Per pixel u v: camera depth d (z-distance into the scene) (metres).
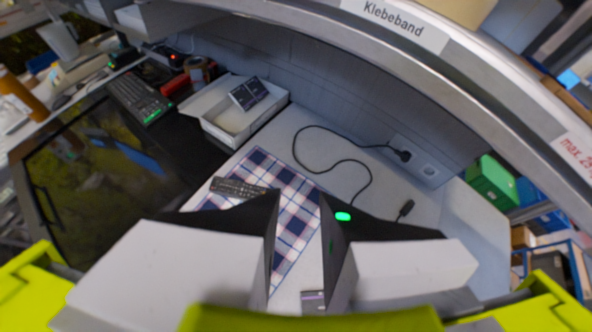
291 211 0.489
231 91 0.585
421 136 0.500
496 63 0.061
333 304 0.054
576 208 0.066
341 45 0.103
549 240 1.857
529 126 0.065
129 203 0.431
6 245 0.852
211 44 0.680
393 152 0.602
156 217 0.051
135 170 0.481
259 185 0.511
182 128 0.567
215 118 0.602
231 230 0.051
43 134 0.456
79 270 0.308
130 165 0.485
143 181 0.470
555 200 0.074
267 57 0.601
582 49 0.240
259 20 0.504
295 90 0.651
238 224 0.054
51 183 0.395
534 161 0.072
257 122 0.579
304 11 0.096
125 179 0.461
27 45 0.738
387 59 0.093
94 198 0.412
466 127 0.394
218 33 0.617
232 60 0.694
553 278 0.783
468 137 0.405
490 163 1.473
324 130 0.647
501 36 0.227
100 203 0.410
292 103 0.692
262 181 0.518
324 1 0.086
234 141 0.524
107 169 0.463
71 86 0.601
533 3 0.164
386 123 0.543
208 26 0.611
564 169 0.069
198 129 0.573
